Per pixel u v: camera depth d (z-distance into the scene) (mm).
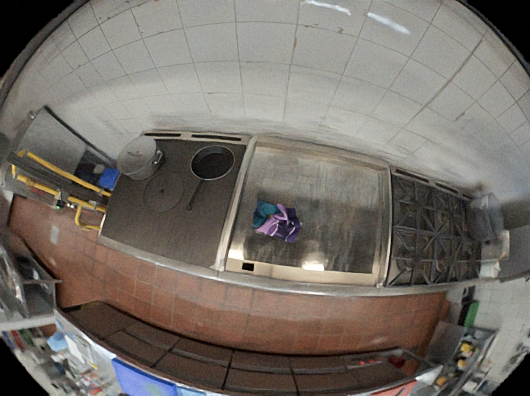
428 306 1551
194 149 997
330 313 1564
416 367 1233
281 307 1577
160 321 1453
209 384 745
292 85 647
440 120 558
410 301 1585
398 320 1518
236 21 334
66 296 1343
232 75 619
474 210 823
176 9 234
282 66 547
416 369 1217
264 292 1615
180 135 1003
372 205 957
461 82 297
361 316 1550
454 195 973
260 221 827
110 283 1518
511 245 678
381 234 912
